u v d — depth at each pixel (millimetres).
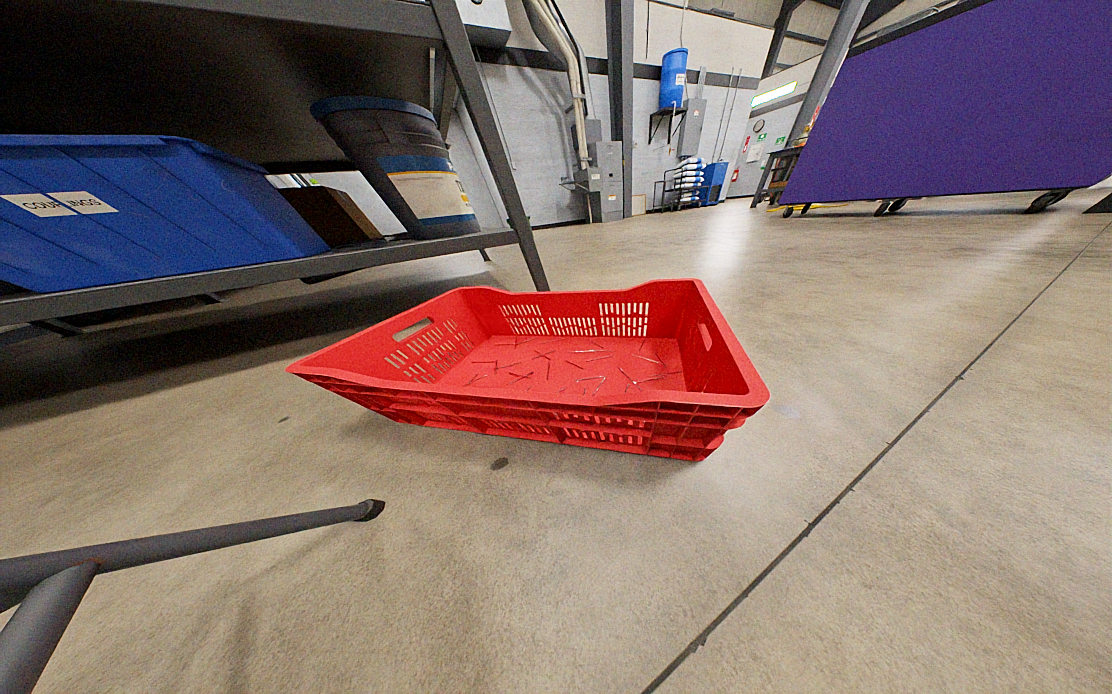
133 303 491
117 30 401
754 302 735
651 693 173
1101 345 427
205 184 483
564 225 4877
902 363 439
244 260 582
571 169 4256
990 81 1296
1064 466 270
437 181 685
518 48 3045
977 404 350
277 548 280
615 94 3797
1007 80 1262
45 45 413
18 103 546
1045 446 290
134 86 536
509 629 206
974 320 533
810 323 594
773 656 181
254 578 257
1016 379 381
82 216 442
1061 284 635
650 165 4876
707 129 4927
